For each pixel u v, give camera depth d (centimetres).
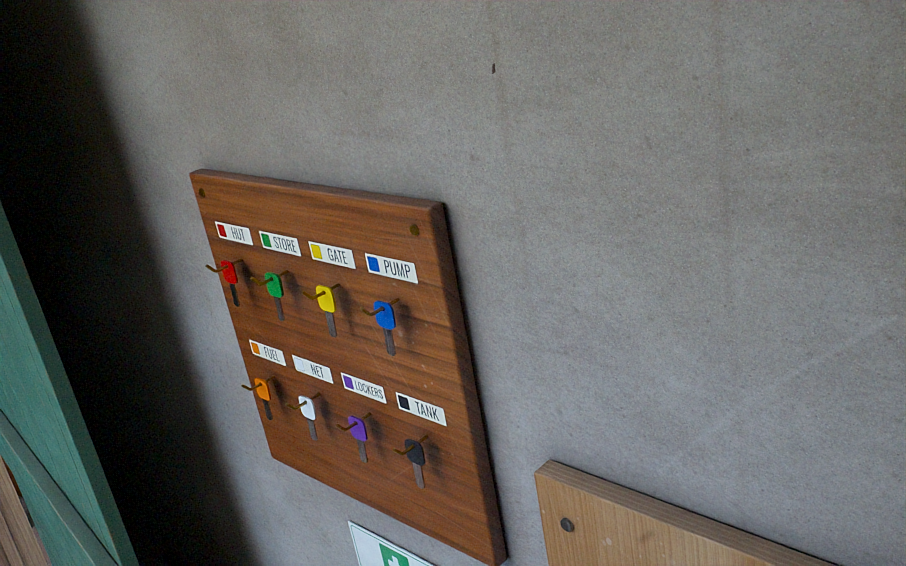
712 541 63.3
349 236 79.4
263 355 99.4
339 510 106.2
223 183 90.7
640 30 54.0
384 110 72.6
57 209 130.1
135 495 158.4
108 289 128.8
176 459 137.3
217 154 93.2
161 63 93.9
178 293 113.0
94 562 115.9
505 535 84.7
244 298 97.3
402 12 66.9
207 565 146.6
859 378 53.2
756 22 48.9
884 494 55.2
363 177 77.9
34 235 141.1
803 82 48.5
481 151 67.0
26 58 116.5
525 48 60.4
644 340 63.5
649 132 56.4
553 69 59.6
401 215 73.2
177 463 137.6
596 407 69.5
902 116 45.7
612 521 69.7
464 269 73.8
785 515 61.0
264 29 79.4
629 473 69.9
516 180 65.8
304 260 86.0
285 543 121.0
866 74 46.1
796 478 59.3
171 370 124.3
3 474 290.6
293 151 83.6
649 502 68.2
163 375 127.1
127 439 149.4
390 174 75.3
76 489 119.9
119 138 107.3
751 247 54.6
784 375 56.7
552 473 73.5
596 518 70.9
